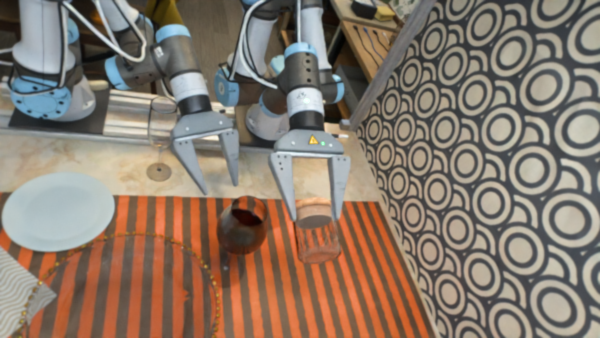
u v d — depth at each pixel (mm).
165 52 652
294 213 552
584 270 568
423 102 930
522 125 676
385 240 967
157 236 764
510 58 706
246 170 965
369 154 1149
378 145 1106
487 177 741
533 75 661
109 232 736
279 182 561
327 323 765
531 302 643
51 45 595
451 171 830
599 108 560
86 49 2313
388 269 909
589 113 573
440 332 836
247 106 1063
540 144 643
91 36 1759
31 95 622
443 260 839
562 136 609
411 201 952
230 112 1030
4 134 800
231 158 689
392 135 1043
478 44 779
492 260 720
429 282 877
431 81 906
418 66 955
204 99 663
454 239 812
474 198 768
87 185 775
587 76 578
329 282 829
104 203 760
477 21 785
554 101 624
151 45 663
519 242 669
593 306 554
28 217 696
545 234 626
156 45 658
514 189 684
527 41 676
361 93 2217
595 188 560
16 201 701
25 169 764
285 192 557
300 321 748
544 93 641
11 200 697
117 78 659
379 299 844
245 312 723
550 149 626
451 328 807
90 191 771
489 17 756
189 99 651
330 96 765
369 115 1161
